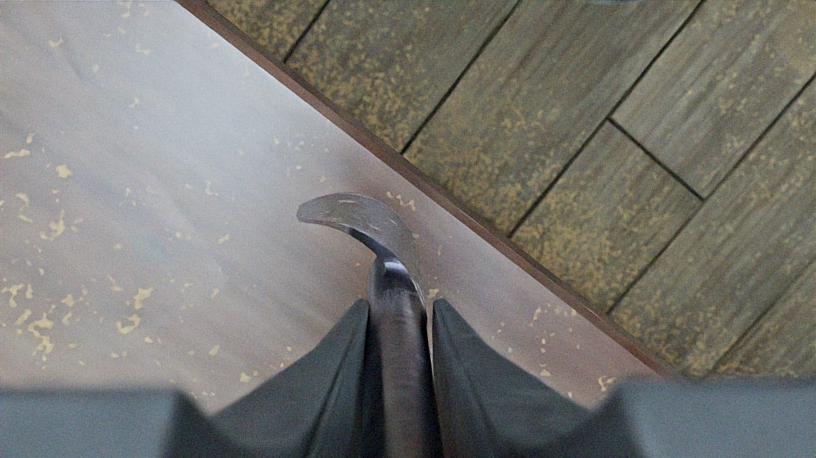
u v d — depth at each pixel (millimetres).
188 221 214
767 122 1070
